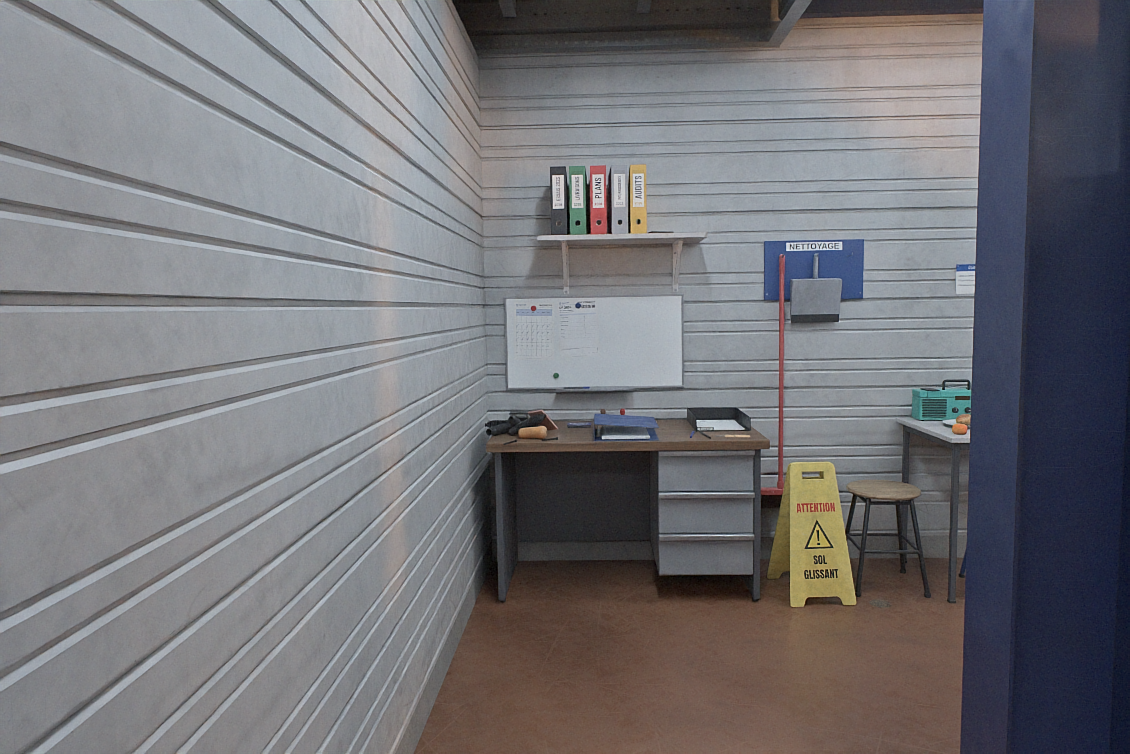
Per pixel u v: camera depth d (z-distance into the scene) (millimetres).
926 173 3712
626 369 3833
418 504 2350
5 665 711
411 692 2230
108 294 883
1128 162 1279
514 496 3801
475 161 3578
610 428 3493
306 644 1439
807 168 3726
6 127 721
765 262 3764
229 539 1153
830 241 3745
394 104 2133
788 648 2891
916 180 3723
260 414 1257
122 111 900
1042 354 1313
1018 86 1234
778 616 3190
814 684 2614
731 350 3819
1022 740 1378
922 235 3740
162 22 986
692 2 3643
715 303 3809
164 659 970
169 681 981
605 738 2308
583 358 3834
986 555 1357
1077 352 1311
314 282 1507
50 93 781
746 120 3725
